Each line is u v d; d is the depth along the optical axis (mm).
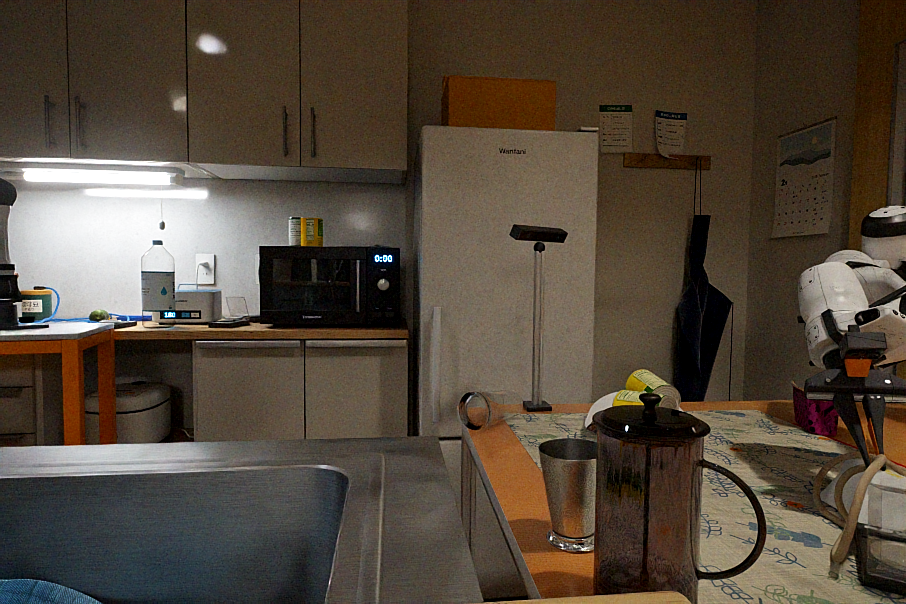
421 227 1647
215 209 2176
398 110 1932
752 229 2438
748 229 2460
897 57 1699
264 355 1825
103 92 1814
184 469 620
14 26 1772
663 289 2427
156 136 1841
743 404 1361
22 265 2102
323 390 1855
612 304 2402
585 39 2324
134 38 1817
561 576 583
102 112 1817
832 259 1104
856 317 762
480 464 946
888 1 1722
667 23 2363
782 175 2243
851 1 1917
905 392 716
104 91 1814
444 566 424
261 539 627
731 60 2407
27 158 1816
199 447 701
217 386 1813
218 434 1821
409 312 2297
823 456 973
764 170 2361
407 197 2270
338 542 459
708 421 1196
